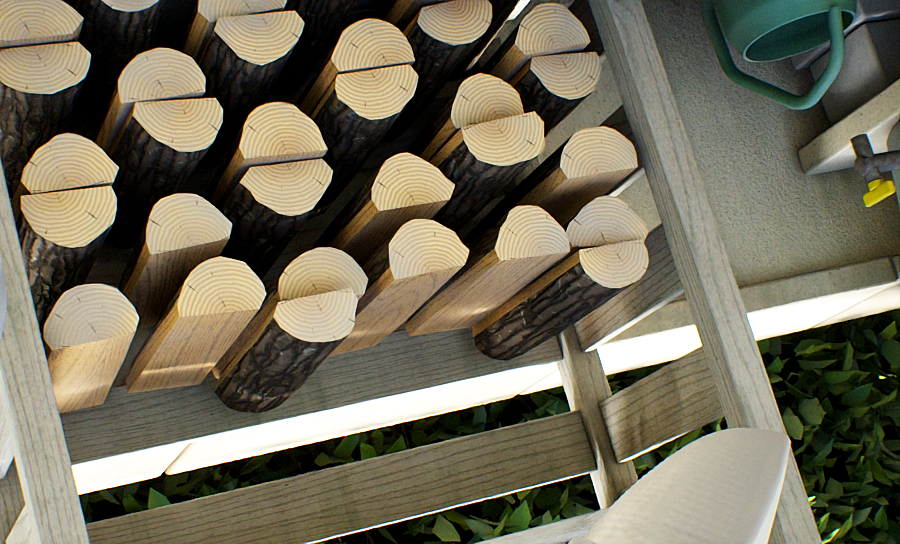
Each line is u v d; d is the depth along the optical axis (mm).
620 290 1807
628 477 2083
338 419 2115
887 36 2263
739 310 1789
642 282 1941
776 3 2011
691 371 1874
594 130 1823
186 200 1645
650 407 1976
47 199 1586
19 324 1510
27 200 1578
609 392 2112
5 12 1617
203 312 1590
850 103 2312
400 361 2043
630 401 2020
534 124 1784
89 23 1719
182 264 1688
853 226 2410
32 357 1504
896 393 2909
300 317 1618
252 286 1617
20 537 1660
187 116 1665
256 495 1926
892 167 2062
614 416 2065
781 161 2401
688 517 148
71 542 1464
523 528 2514
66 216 1588
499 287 1855
